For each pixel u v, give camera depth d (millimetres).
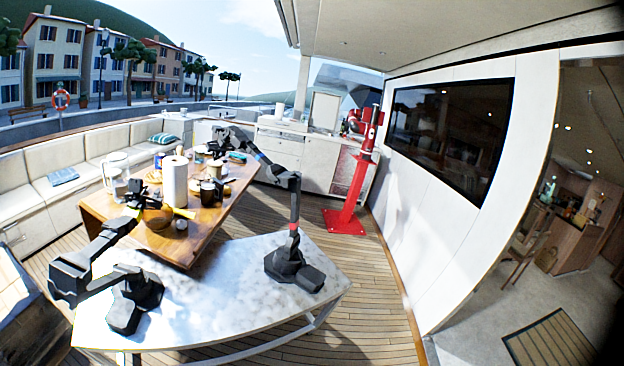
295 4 1208
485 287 726
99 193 871
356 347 708
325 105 2911
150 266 678
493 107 1066
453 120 2113
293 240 711
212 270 729
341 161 2450
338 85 5773
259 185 2912
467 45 686
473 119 1883
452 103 1904
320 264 804
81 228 1380
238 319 521
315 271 702
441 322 543
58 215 1144
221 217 864
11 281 351
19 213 763
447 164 2304
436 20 663
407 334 685
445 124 2217
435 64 1163
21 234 768
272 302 602
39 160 1174
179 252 640
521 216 284
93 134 1795
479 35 495
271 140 2660
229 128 814
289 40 2357
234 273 729
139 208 564
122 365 442
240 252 856
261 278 716
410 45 1199
